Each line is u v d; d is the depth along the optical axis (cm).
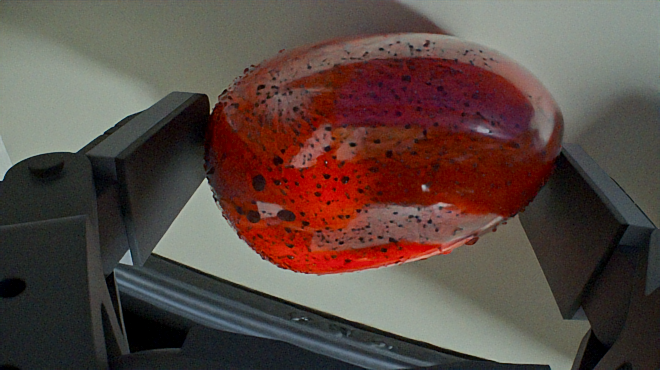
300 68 7.3
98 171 6.1
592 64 8.9
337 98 6.6
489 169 6.6
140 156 6.5
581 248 6.8
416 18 9.4
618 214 6.0
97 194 5.8
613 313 5.7
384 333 18.4
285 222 7.2
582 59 8.9
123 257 7.0
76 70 13.2
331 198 6.7
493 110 6.5
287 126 6.8
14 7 12.0
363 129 6.5
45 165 5.1
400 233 7.1
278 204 7.0
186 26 11.1
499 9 8.7
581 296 6.5
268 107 7.1
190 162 8.8
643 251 5.3
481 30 9.2
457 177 6.5
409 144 6.4
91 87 13.5
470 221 7.1
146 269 18.4
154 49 11.9
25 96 14.7
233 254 17.4
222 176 7.7
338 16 9.9
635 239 5.9
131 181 6.3
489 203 6.9
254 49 11.1
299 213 7.0
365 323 18.2
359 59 7.0
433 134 6.4
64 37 12.3
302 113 6.7
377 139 6.4
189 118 8.3
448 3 9.0
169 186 7.9
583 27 8.4
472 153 6.4
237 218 7.8
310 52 7.6
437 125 6.3
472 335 16.9
